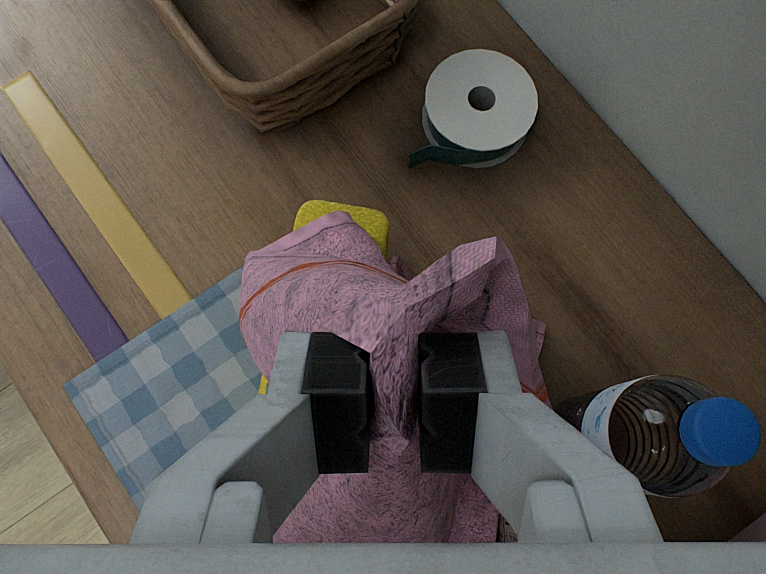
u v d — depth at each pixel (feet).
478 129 1.418
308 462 0.314
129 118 1.499
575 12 1.408
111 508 1.290
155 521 0.233
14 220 1.429
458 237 1.452
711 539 1.311
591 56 1.451
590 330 1.409
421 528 0.487
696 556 0.193
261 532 0.241
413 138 1.509
